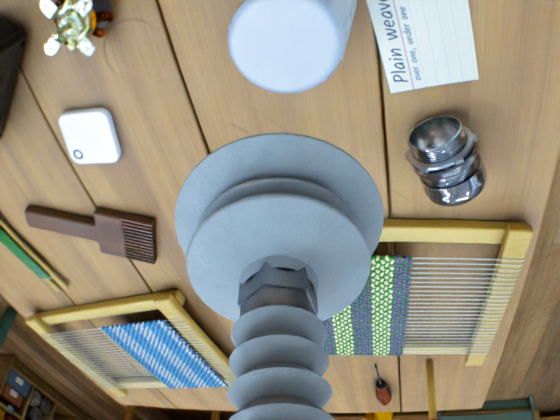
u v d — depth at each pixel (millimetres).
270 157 74
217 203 73
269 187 72
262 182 72
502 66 306
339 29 199
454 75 316
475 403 830
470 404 834
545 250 1514
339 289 84
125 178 402
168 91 326
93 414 3215
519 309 1815
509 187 408
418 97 336
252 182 72
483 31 283
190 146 375
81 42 241
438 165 325
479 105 338
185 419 3062
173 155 383
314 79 222
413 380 749
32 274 532
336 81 326
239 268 75
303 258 75
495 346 652
